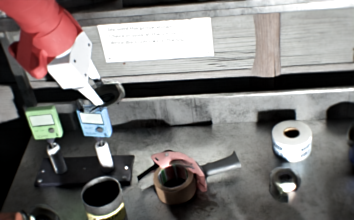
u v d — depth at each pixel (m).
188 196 1.281
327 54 1.444
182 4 1.036
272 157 1.371
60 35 0.844
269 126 1.463
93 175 1.385
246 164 1.363
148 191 1.334
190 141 1.456
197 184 1.324
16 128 1.717
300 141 1.325
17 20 0.798
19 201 1.363
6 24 1.090
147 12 1.048
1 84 1.596
